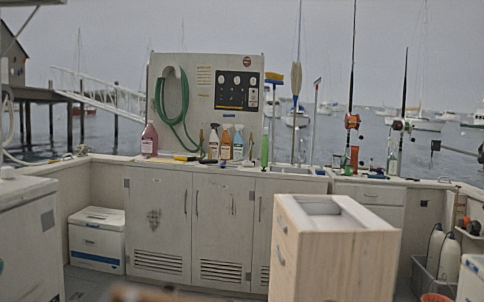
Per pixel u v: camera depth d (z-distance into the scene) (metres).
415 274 2.460
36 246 1.529
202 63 2.717
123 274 2.556
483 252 2.239
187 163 2.441
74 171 2.719
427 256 2.409
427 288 2.242
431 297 2.065
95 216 2.647
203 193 2.331
